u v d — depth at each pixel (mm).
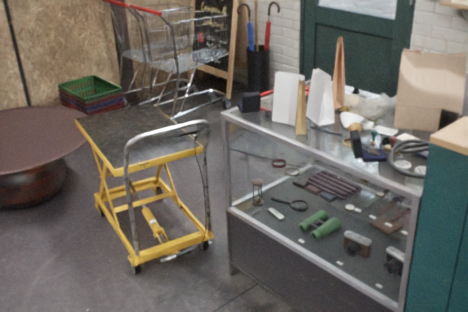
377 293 2039
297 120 2107
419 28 3683
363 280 2123
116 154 2663
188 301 2643
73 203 3473
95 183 3689
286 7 4531
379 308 2044
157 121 3000
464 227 1637
